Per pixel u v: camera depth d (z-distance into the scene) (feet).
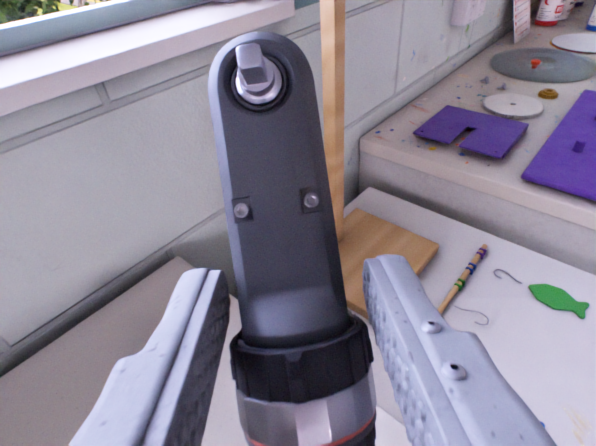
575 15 4.443
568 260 2.079
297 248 0.312
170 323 0.259
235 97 0.321
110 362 1.267
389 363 0.268
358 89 2.355
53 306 1.386
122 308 1.437
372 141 2.536
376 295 0.294
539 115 2.646
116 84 1.248
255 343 0.297
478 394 0.186
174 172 1.557
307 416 0.274
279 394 0.278
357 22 2.086
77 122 1.204
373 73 2.414
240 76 0.297
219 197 1.808
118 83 1.252
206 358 0.251
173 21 1.428
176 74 1.395
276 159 0.313
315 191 0.314
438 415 0.180
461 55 3.411
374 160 2.619
